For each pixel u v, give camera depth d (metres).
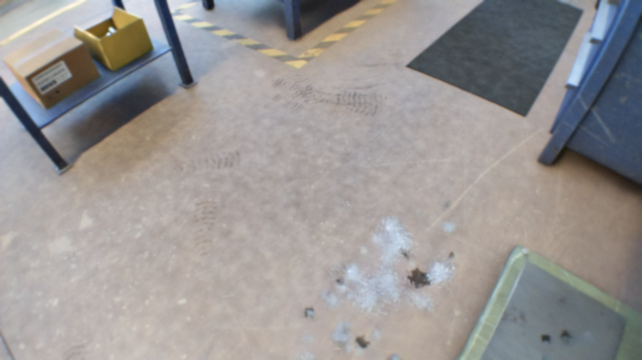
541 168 1.216
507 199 1.137
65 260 1.059
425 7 2.064
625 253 0.980
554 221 1.073
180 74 1.588
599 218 1.068
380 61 1.688
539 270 0.910
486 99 1.471
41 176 1.303
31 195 1.242
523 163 1.235
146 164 1.313
